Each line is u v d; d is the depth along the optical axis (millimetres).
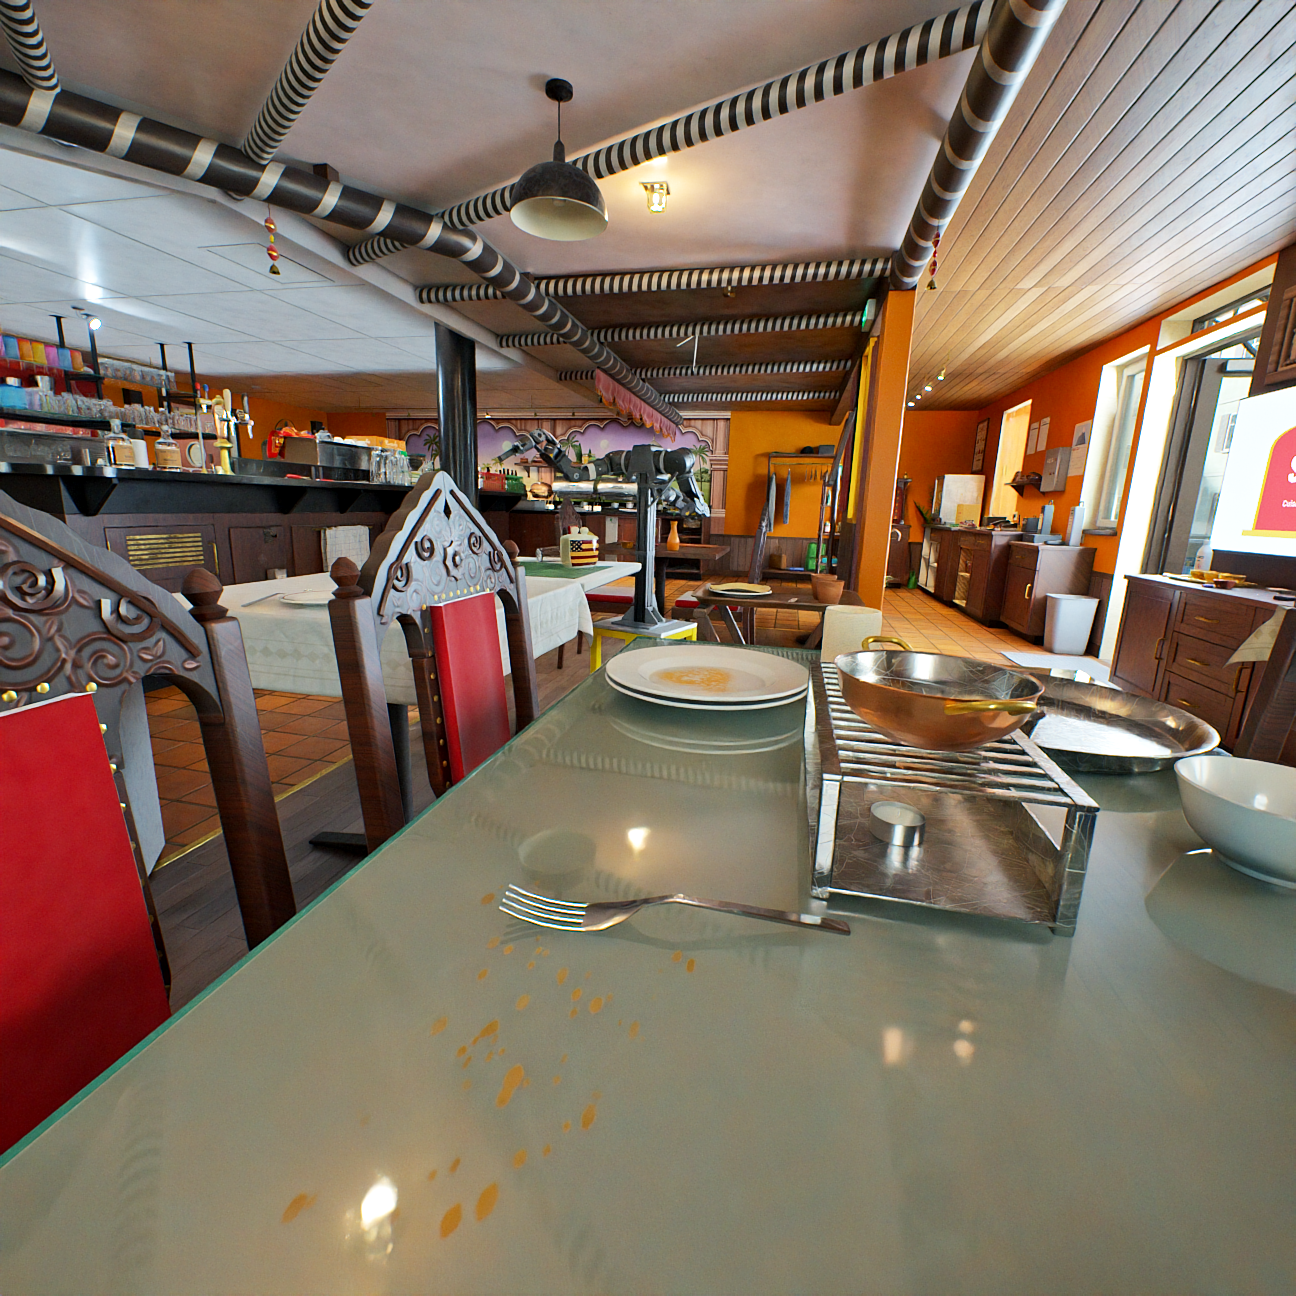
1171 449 4133
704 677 840
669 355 5589
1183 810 467
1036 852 416
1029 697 381
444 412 4775
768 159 2406
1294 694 824
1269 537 2913
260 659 1262
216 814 1954
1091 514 4989
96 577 441
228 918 1475
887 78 1937
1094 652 4569
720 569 9189
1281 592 2721
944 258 3285
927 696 380
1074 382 5269
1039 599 4826
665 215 2897
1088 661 4379
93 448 6810
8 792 375
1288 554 2795
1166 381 4095
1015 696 439
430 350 5678
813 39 1786
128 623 463
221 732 548
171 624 494
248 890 578
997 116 1809
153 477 2777
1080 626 4561
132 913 444
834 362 5493
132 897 444
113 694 452
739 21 1728
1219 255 3140
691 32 1774
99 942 422
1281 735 837
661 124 2206
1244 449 3120
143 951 451
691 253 3322
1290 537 2791
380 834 721
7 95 1932
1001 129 2173
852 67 1793
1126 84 1930
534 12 1719
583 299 4126
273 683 1264
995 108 1766
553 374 6251
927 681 494
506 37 1815
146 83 2070
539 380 6924
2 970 367
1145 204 2660
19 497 2691
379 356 5984
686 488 2557
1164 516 4225
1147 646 3191
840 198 2689
